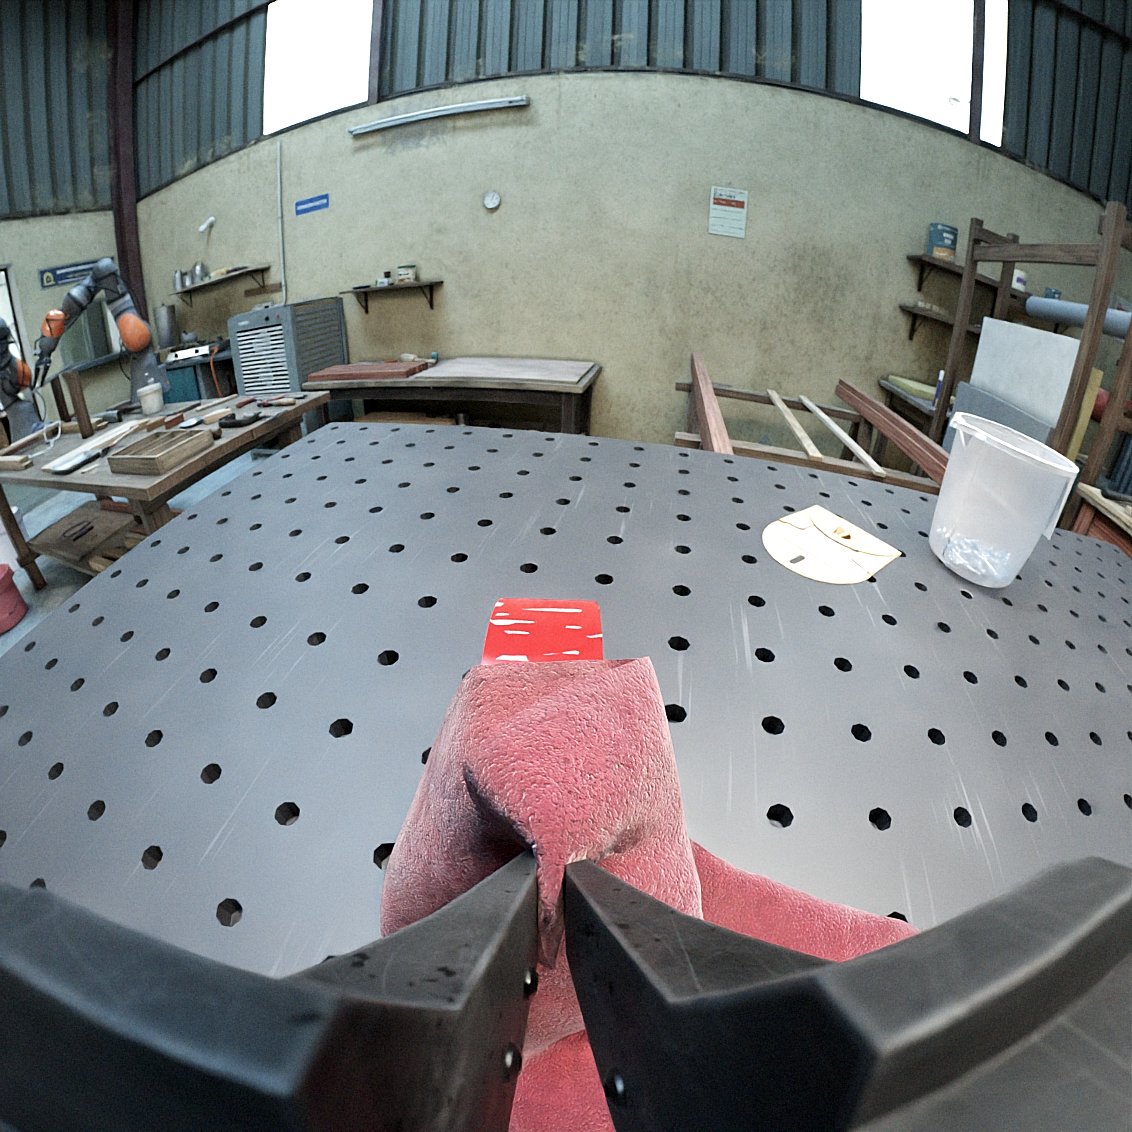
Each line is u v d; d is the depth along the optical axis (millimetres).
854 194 1898
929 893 135
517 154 2170
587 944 53
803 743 210
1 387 1281
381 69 1890
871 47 1370
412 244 2580
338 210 2480
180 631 253
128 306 1563
